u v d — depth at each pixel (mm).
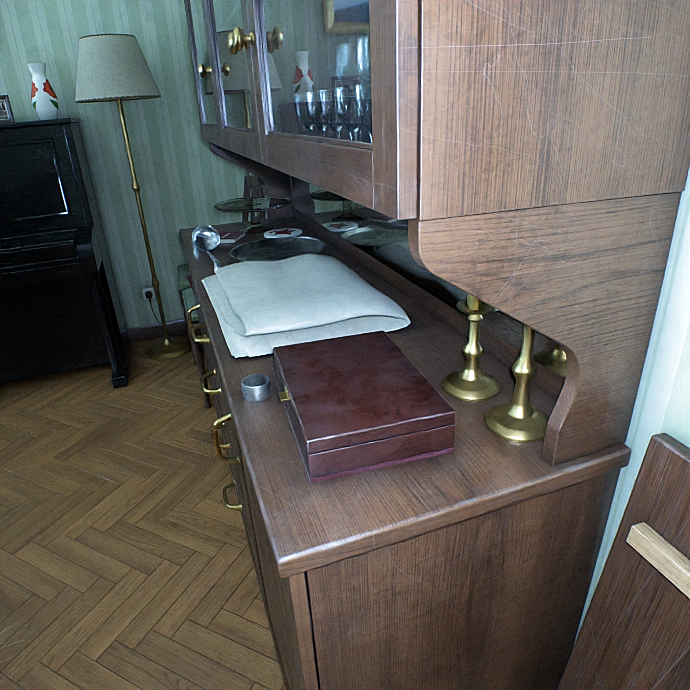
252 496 898
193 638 1358
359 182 486
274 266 1334
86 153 2701
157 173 2861
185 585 1518
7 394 2642
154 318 3183
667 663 587
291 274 1251
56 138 2316
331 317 955
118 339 2782
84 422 2366
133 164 2594
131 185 2840
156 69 2654
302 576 550
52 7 2394
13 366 2652
